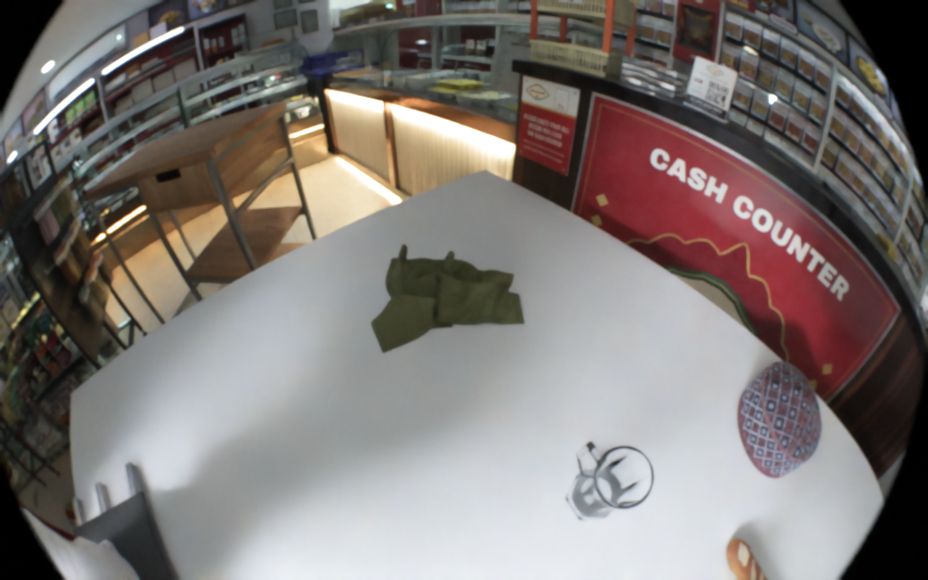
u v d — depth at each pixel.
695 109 0.586
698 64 0.534
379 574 0.263
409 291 0.541
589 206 0.961
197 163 0.751
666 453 0.348
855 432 0.294
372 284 0.587
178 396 0.401
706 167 0.596
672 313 0.525
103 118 1.835
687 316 0.519
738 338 0.472
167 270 1.871
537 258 0.634
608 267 0.616
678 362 0.450
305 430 0.389
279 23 3.018
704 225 0.668
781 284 0.522
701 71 0.536
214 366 0.450
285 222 1.331
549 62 0.829
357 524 0.306
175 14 1.906
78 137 1.622
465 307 0.535
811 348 0.467
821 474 0.224
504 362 0.469
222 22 2.389
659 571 0.233
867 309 0.276
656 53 1.743
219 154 0.781
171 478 0.301
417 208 0.769
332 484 0.339
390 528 0.305
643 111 0.659
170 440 0.344
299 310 0.542
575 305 0.545
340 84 2.212
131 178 0.756
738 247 0.605
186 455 0.333
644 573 0.237
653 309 0.534
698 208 0.664
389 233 0.698
